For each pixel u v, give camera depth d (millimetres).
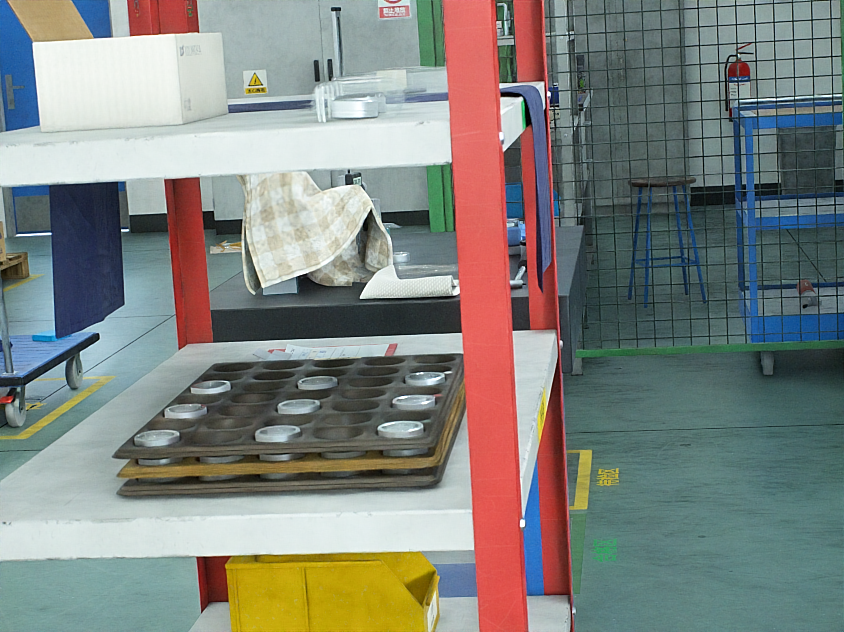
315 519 1439
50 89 1587
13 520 1476
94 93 1583
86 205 1920
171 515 1461
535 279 2236
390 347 2167
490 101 1360
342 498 1481
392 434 1502
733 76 11208
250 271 2785
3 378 5823
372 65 11239
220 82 1729
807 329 5868
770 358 5973
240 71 11348
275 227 2755
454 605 2286
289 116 1615
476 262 1383
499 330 1390
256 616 2117
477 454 1410
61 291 1852
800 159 10972
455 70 1359
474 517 1419
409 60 11205
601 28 10957
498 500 1414
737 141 6453
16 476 1631
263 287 2746
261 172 1395
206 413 1652
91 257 1929
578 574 3972
